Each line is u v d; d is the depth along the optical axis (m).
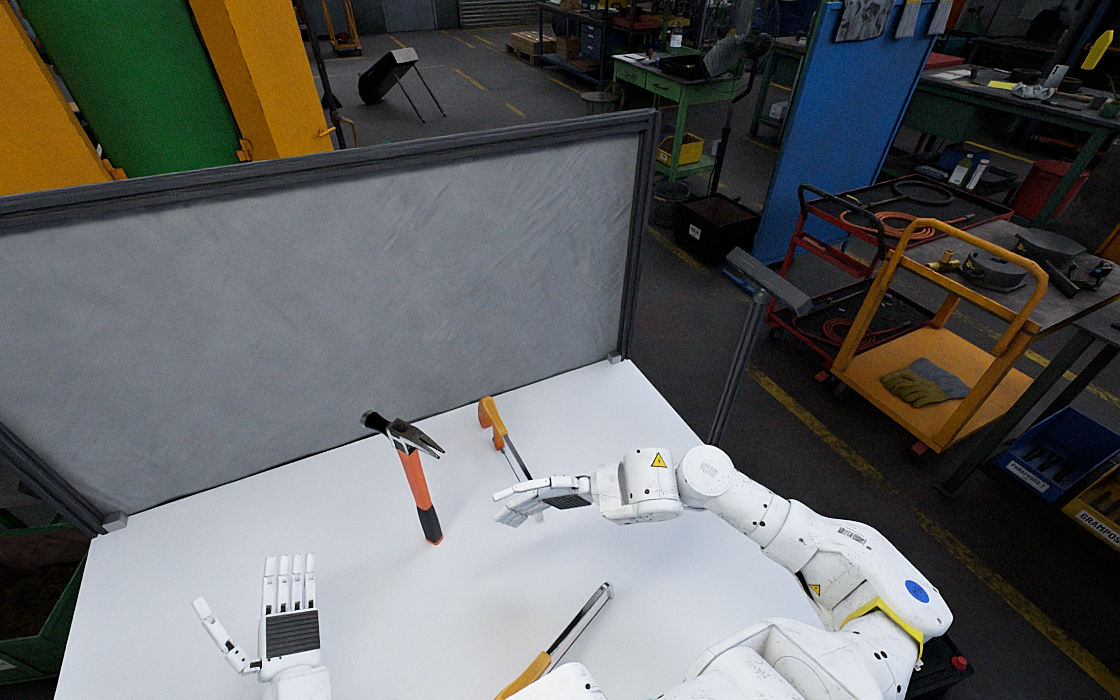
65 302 0.769
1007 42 5.203
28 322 0.765
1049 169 3.672
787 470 2.129
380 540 1.006
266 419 1.056
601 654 0.854
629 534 1.022
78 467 0.933
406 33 10.057
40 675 1.473
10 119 1.400
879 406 2.167
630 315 1.327
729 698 0.482
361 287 0.970
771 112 5.300
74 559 1.704
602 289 1.264
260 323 0.924
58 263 0.737
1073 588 1.763
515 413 1.268
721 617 0.902
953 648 1.455
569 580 0.949
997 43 5.202
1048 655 1.600
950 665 1.421
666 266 3.377
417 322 1.073
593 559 0.981
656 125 1.008
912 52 2.619
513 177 0.975
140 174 1.738
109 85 1.574
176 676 0.822
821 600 0.696
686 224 3.461
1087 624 1.672
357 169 0.809
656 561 0.979
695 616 0.902
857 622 0.604
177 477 1.043
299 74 1.852
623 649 0.860
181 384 0.927
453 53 8.621
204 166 1.818
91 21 1.479
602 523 1.040
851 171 2.978
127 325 0.827
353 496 1.081
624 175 1.088
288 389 1.034
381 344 1.069
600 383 1.354
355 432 1.186
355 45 8.282
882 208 2.303
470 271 1.058
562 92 6.753
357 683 0.818
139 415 0.926
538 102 6.370
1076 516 1.730
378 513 1.051
